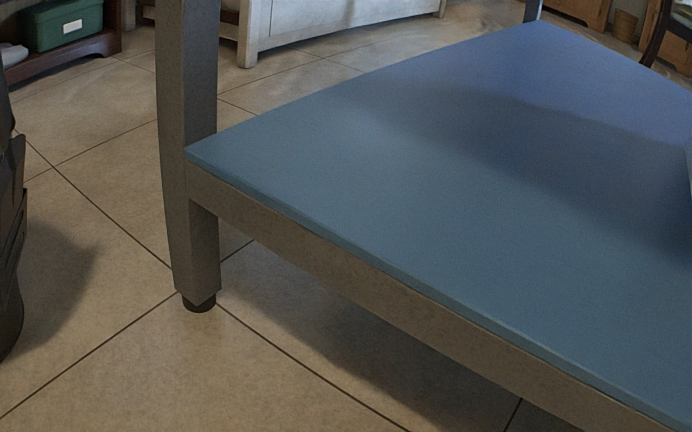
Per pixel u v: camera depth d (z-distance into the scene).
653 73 1.148
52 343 0.503
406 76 0.660
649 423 0.257
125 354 0.516
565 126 0.609
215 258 0.558
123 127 0.944
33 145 0.858
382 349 0.577
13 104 1.012
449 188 0.434
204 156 0.430
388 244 0.361
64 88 1.097
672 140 0.679
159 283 0.616
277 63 1.320
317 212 0.382
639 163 0.560
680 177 0.556
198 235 0.515
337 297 0.639
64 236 0.658
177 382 0.500
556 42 1.095
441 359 0.572
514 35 1.040
